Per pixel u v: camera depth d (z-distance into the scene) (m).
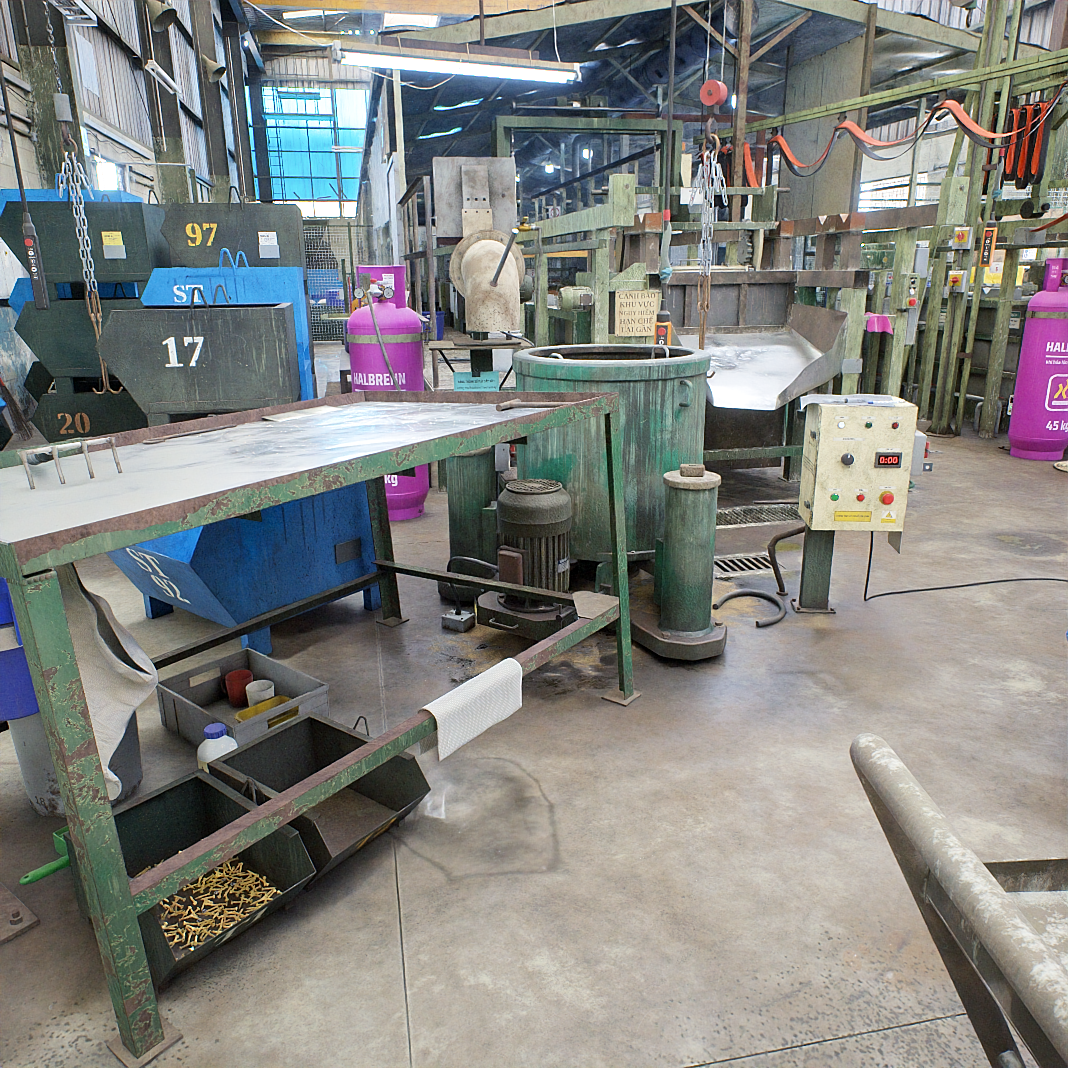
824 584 3.293
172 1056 1.468
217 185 19.465
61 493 1.769
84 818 1.340
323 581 3.143
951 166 6.352
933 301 7.022
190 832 1.960
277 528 2.940
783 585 3.469
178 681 2.526
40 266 4.241
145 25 13.381
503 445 4.106
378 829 1.887
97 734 1.714
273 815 1.633
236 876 1.868
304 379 4.875
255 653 2.662
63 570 1.703
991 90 5.942
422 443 1.834
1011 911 0.706
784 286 5.061
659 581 2.967
